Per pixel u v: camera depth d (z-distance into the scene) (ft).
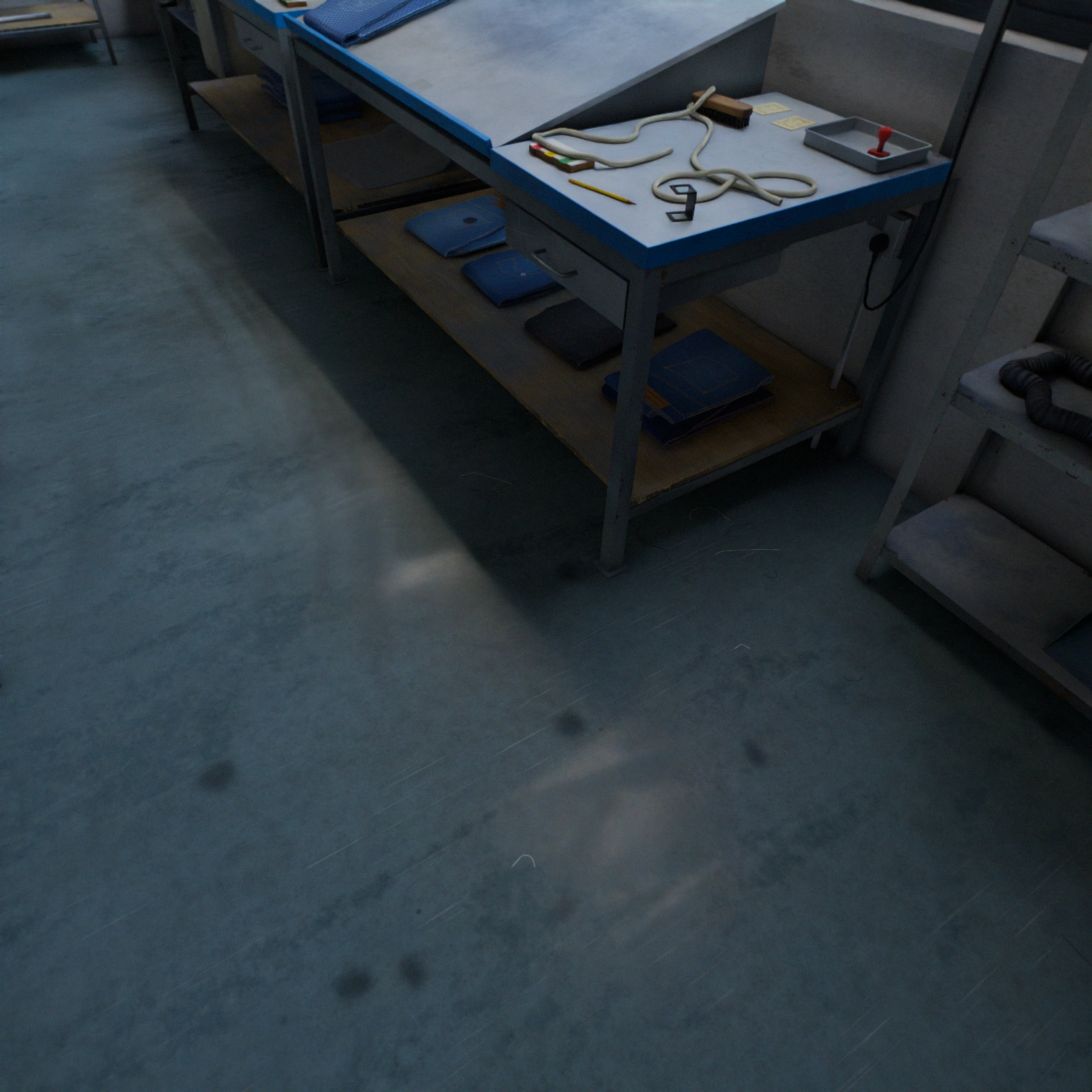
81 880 4.427
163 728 5.114
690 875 4.542
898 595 6.103
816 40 6.117
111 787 4.820
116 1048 3.869
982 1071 3.903
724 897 4.460
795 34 6.247
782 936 4.322
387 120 11.398
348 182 9.780
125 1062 3.830
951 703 5.419
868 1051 3.950
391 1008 4.024
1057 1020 4.071
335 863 4.533
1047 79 4.916
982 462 6.176
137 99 13.720
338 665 5.498
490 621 5.810
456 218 8.917
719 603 5.994
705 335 7.074
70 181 11.182
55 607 5.788
